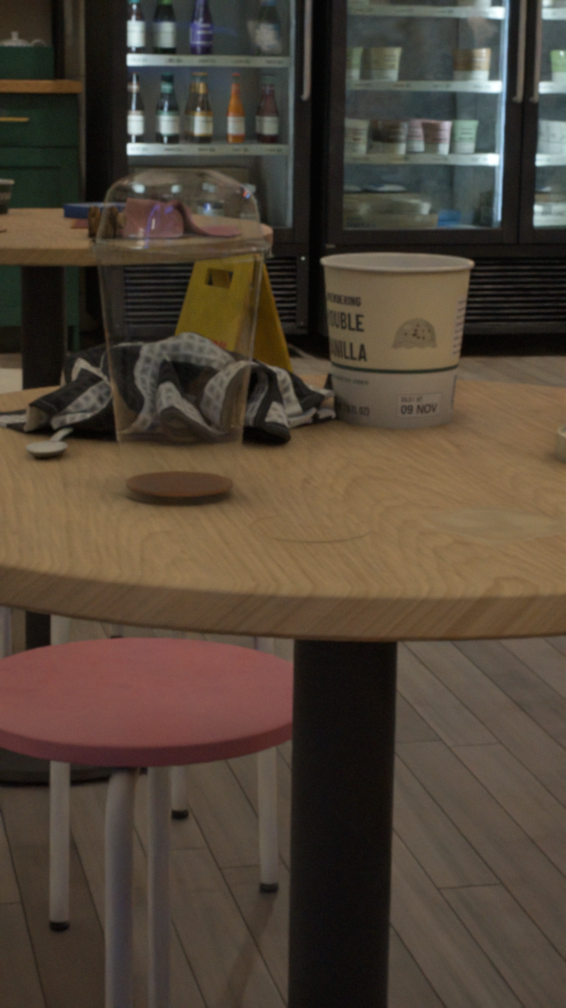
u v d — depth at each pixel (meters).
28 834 2.628
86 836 2.624
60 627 2.270
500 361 6.846
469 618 0.914
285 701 1.724
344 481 1.142
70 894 2.442
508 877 2.512
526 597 0.916
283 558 0.964
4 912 2.388
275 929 2.352
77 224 2.825
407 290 1.283
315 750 1.233
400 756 2.944
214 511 1.062
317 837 1.243
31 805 2.730
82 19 7.168
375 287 1.285
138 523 1.032
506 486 1.135
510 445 1.257
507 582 0.925
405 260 1.370
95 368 1.365
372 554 0.974
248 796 2.775
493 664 3.400
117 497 1.092
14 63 6.654
